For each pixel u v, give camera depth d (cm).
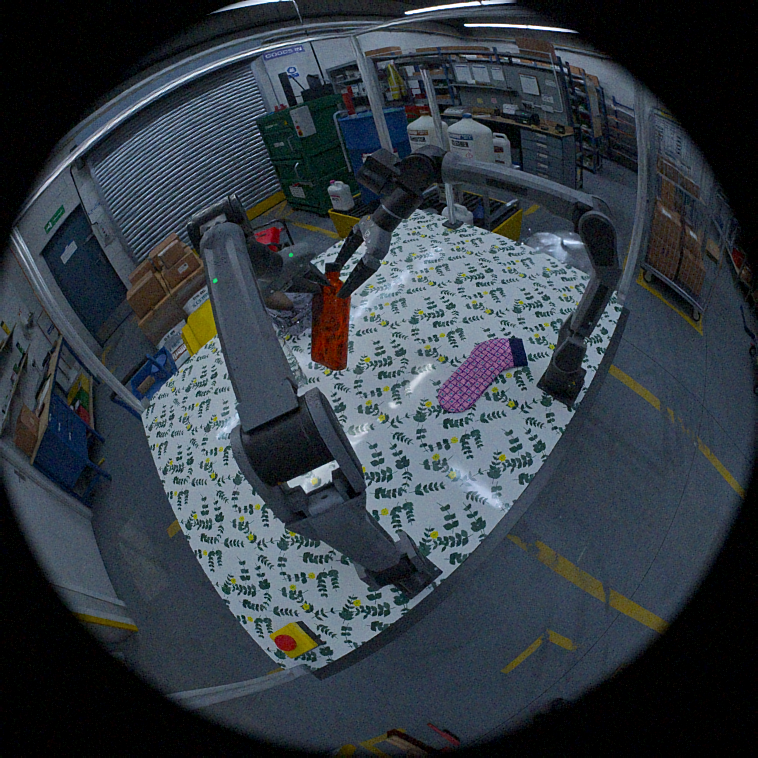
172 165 257.0
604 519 107.1
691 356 133.3
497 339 74.6
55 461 125.6
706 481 81.6
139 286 198.2
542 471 55.0
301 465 23.6
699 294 138.0
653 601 58.3
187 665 81.0
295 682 84.0
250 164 335.5
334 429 23.7
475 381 69.3
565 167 227.5
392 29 263.5
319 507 25.8
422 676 82.2
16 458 75.6
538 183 33.6
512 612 95.3
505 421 63.1
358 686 81.8
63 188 134.5
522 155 271.5
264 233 226.8
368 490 61.0
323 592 49.4
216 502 65.0
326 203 313.6
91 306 277.9
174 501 66.7
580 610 81.7
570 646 68.4
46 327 206.5
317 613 46.6
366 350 82.5
